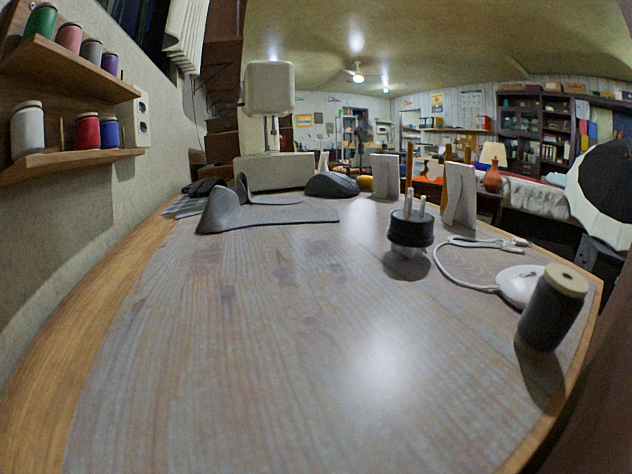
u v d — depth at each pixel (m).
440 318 0.106
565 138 1.919
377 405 0.067
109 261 0.182
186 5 0.311
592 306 0.074
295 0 1.474
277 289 0.142
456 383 0.068
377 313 0.117
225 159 0.803
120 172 0.259
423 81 4.054
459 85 3.778
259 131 0.640
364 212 0.295
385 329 0.105
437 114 4.737
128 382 0.066
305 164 0.454
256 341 0.101
